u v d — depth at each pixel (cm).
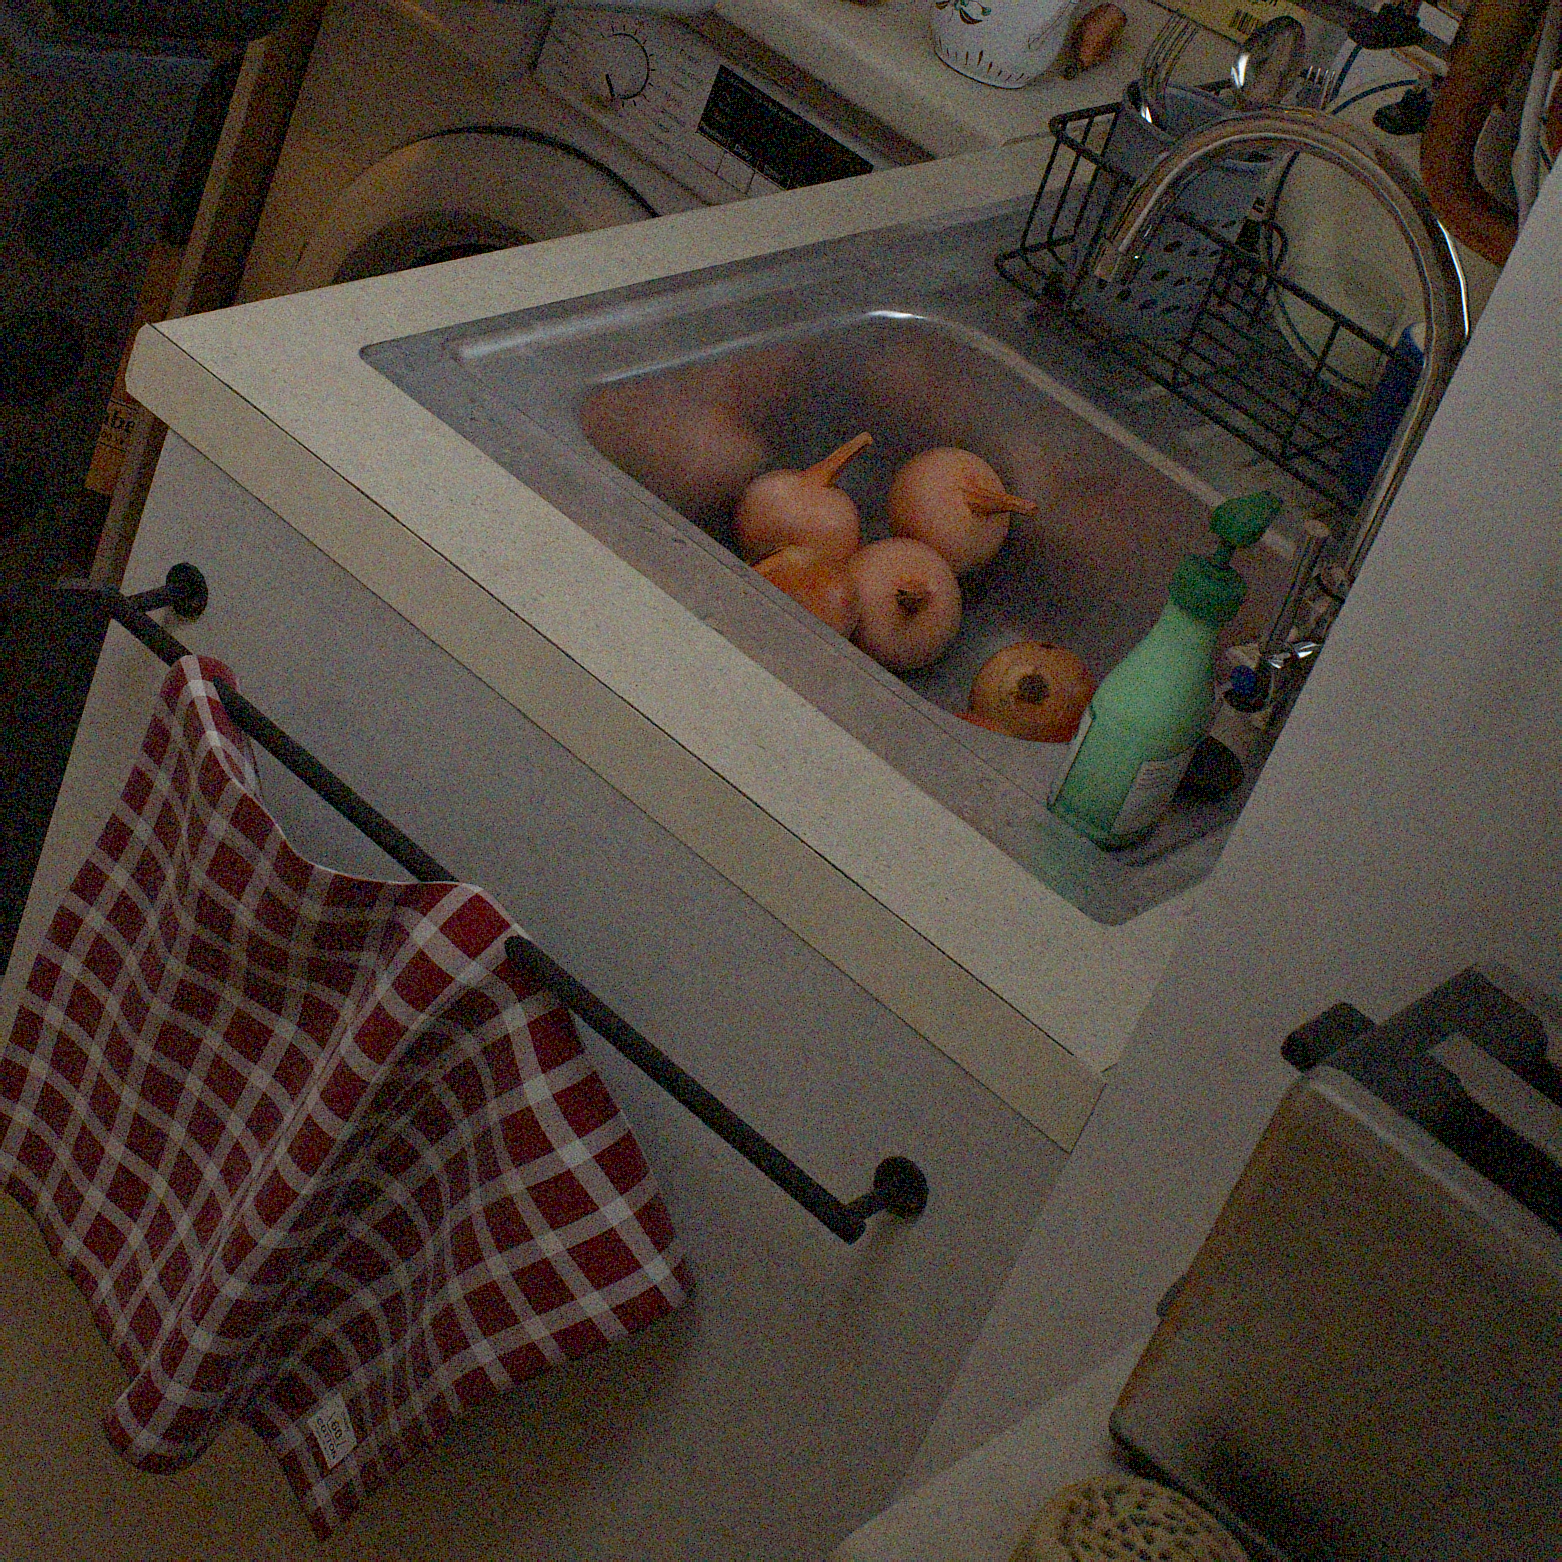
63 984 188.3
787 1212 166.0
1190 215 207.6
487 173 274.4
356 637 177.3
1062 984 158.1
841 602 201.2
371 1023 170.0
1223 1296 127.0
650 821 167.0
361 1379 182.6
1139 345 220.7
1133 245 185.2
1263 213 221.1
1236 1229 126.1
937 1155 159.6
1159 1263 152.4
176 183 312.1
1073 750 168.3
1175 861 169.0
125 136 206.8
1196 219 207.4
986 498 209.2
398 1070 171.0
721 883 164.9
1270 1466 126.9
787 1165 159.0
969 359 214.0
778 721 169.3
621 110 268.9
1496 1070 127.9
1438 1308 121.2
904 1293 162.3
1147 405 214.0
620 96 266.5
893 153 253.9
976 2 243.8
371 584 175.8
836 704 171.6
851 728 170.4
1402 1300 122.1
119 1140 187.2
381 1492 188.0
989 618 215.5
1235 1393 127.4
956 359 214.3
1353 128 176.0
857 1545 125.0
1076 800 168.4
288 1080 178.0
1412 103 149.0
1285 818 144.4
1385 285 218.1
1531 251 132.8
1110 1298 154.5
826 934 161.3
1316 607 180.7
